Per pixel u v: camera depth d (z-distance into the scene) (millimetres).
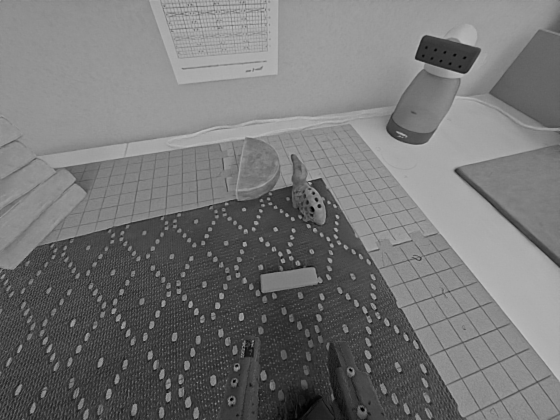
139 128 466
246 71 431
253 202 340
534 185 386
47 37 319
